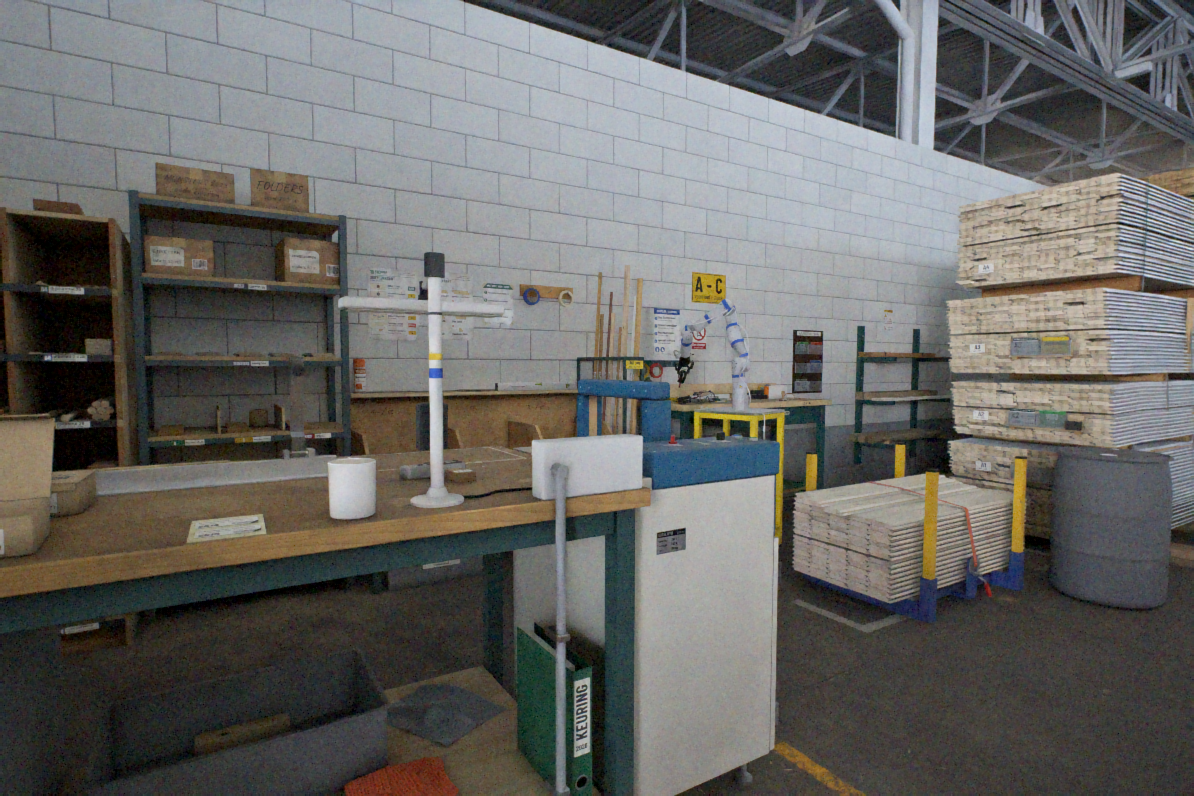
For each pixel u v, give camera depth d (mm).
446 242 3943
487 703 1836
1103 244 3811
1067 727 2063
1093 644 2679
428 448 1230
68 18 2953
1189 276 4366
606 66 4480
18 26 2865
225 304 3341
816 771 1833
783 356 5575
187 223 3235
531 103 4195
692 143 4920
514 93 4128
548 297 4315
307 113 3498
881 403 5900
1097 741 1986
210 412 3331
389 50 3707
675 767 1591
